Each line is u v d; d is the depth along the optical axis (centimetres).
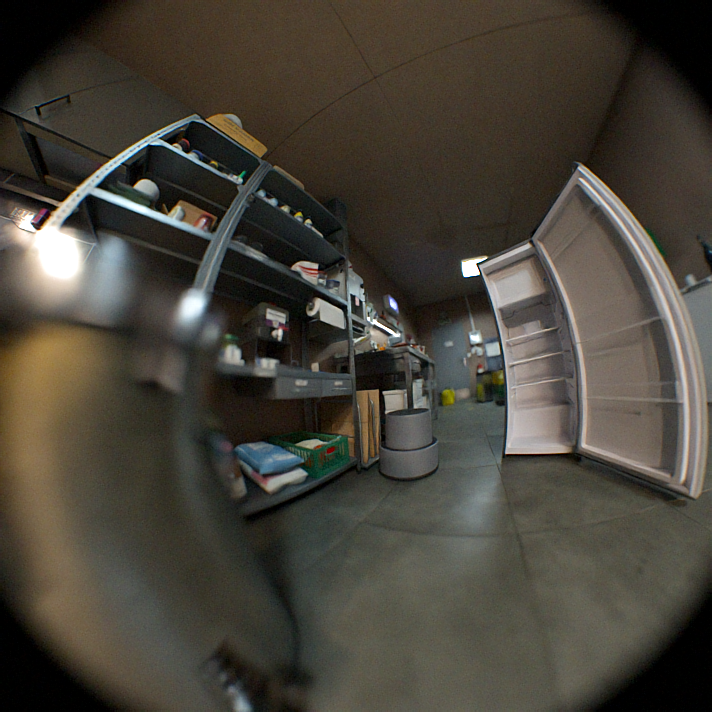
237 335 98.6
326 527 48.1
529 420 77.7
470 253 274.3
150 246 33.4
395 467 90.4
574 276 36.0
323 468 88.5
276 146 88.7
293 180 97.1
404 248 286.1
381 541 38.5
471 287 406.1
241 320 102.0
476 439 124.2
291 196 101.1
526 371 94.9
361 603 14.0
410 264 334.1
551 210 33.5
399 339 240.1
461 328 458.1
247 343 84.5
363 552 33.6
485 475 65.1
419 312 533.4
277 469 61.6
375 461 115.4
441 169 119.7
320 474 78.8
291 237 105.8
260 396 74.4
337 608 12.6
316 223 136.6
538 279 66.9
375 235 255.3
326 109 58.6
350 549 35.3
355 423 110.0
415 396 183.3
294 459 70.8
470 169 107.4
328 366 169.8
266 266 76.3
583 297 33.5
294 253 123.6
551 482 32.1
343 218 179.8
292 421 124.2
